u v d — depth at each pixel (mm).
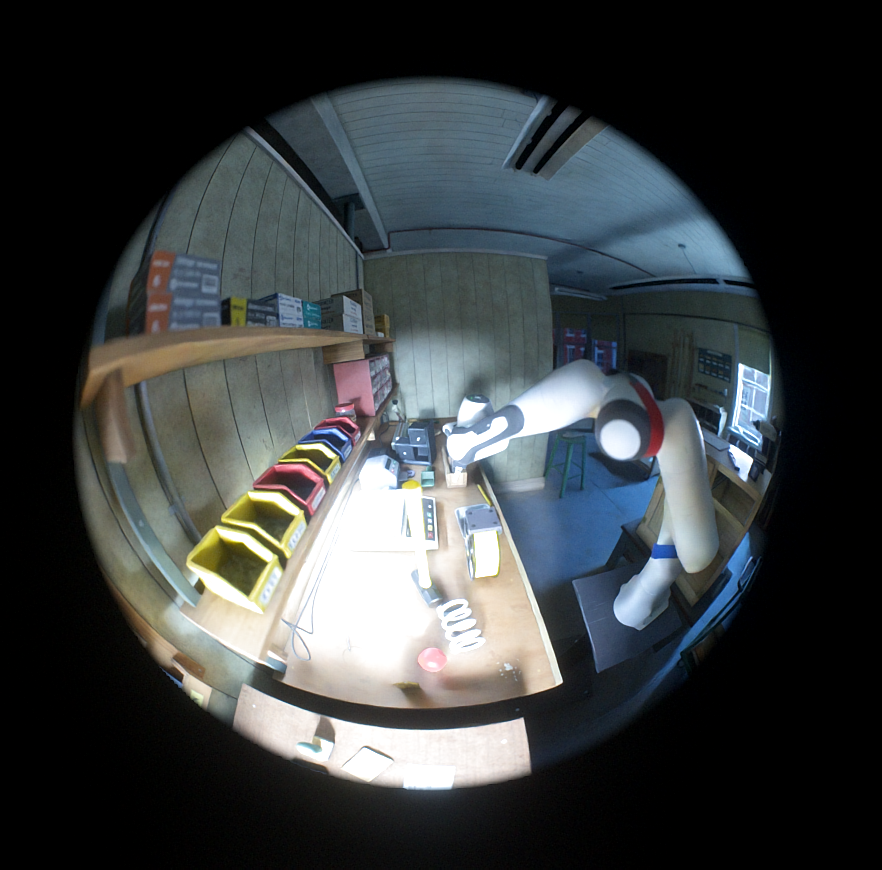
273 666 267
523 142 441
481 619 489
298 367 802
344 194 1111
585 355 6008
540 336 1935
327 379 1086
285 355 706
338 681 308
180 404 282
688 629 405
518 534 1885
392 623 494
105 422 59
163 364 152
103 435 63
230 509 327
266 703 143
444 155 927
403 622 497
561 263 3368
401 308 1847
